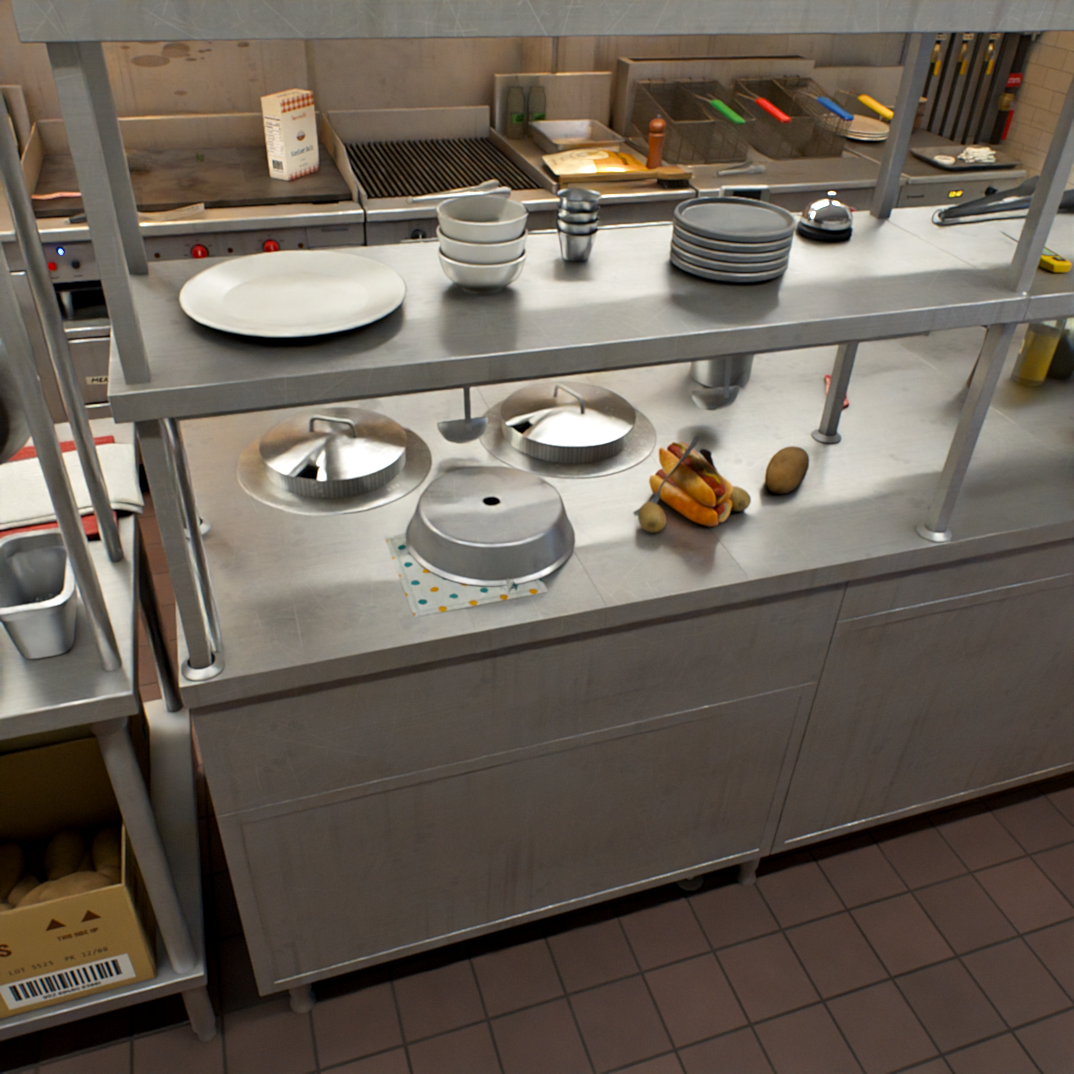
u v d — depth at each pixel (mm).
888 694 1784
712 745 1700
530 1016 1838
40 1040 1766
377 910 1663
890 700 1797
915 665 1758
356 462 1603
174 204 2816
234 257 1325
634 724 1594
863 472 1735
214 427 1775
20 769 1696
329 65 3413
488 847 1661
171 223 2684
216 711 1295
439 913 1726
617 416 1766
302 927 1624
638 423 1844
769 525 1587
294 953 1658
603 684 1513
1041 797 2317
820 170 3375
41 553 1326
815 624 1596
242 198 2870
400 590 1413
